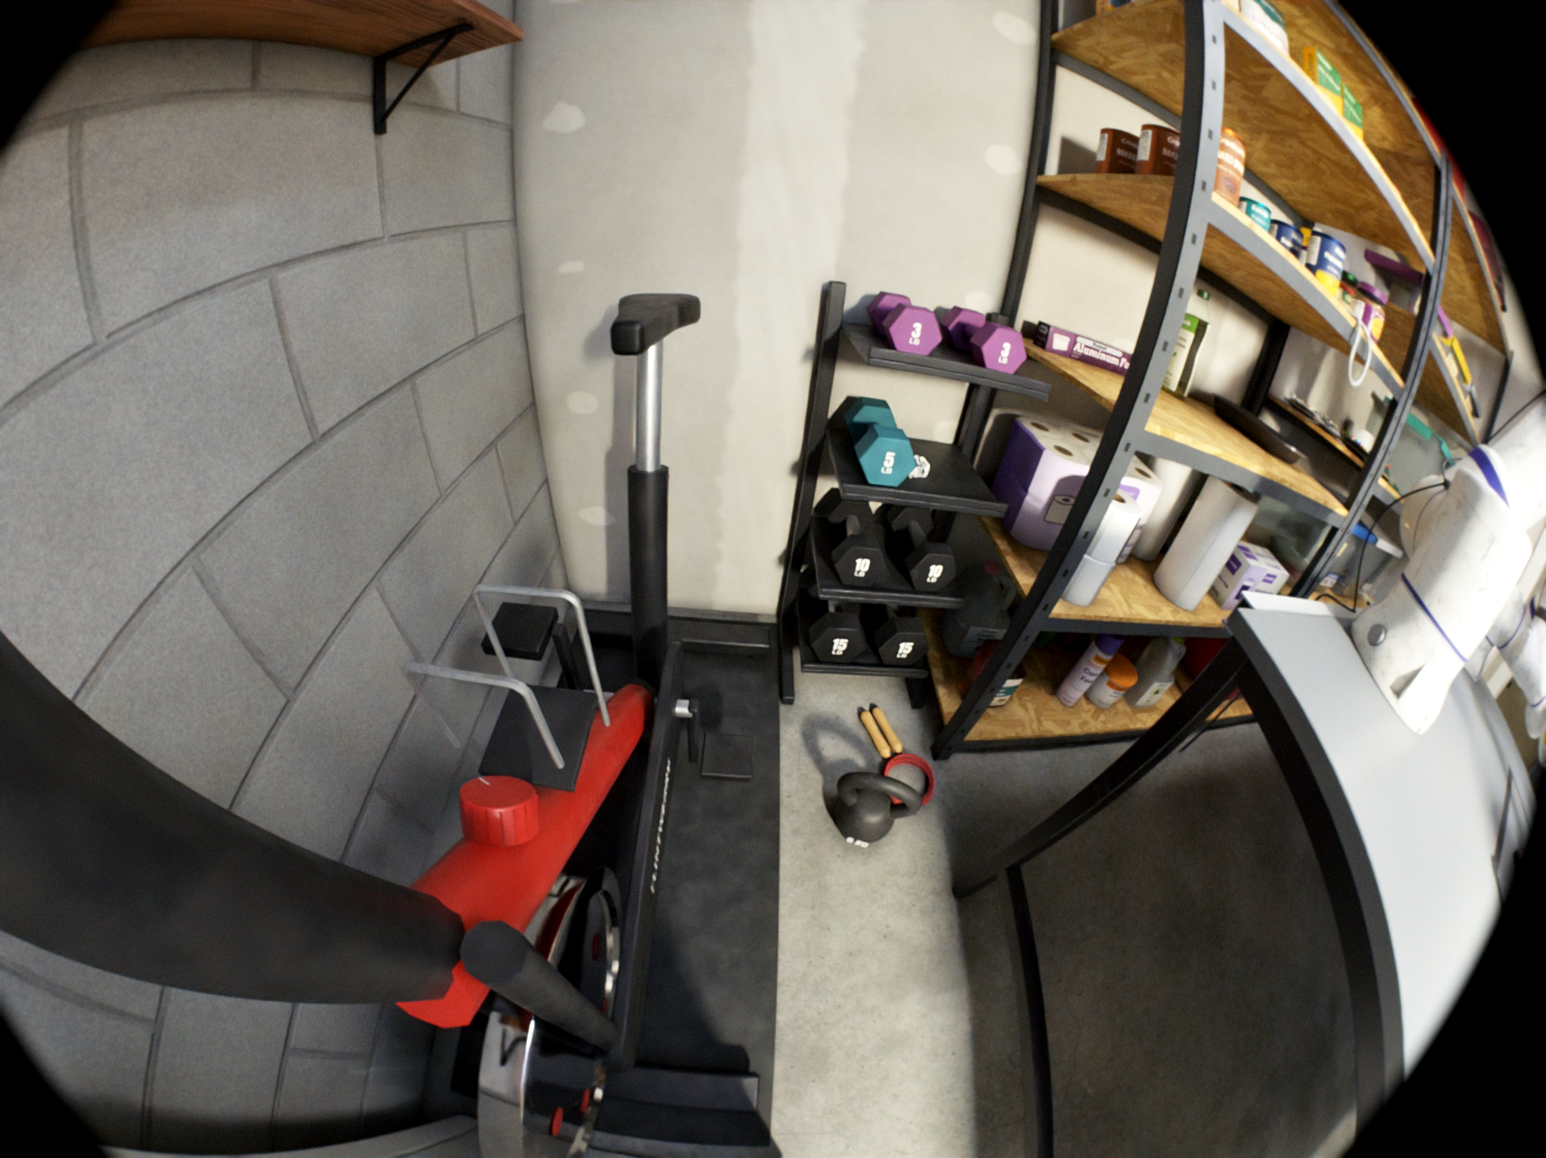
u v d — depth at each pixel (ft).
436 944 0.486
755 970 2.276
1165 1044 1.363
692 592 4.457
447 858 0.768
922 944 2.361
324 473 1.395
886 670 3.506
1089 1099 1.272
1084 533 1.962
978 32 1.342
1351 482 2.532
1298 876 1.876
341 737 1.533
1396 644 0.579
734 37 1.602
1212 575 2.168
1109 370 2.402
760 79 1.791
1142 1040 1.465
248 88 0.424
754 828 2.999
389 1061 1.259
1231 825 2.546
